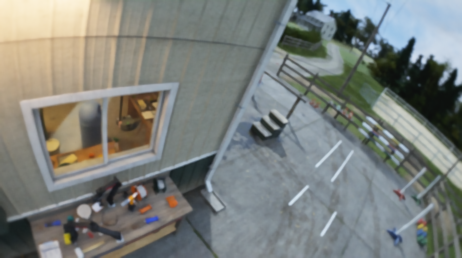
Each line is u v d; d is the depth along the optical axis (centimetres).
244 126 614.8
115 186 200.4
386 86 3818.7
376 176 673.9
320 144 701.9
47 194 154.4
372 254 370.6
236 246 313.1
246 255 304.5
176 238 289.5
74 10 94.3
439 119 2899.9
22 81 92.8
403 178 758.1
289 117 749.5
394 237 432.4
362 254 365.2
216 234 319.9
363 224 446.5
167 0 133.3
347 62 4009.0
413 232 474.6
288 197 446.5
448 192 869.5
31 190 137.4
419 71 3262.7
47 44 93.5
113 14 114.1
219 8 167.8
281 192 452.2
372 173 680.2
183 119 234.8
